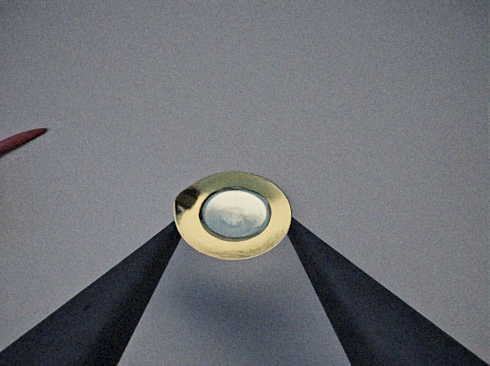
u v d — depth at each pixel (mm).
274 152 144
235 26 194
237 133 148
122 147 138
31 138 134
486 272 121
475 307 114
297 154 144
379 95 171
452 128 163
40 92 150
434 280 118
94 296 54
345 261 70
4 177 125
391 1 228
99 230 117
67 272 108
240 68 173
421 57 194
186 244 117
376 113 163
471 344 107
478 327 110
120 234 117
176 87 161
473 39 210
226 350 99
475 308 114
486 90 182
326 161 144
